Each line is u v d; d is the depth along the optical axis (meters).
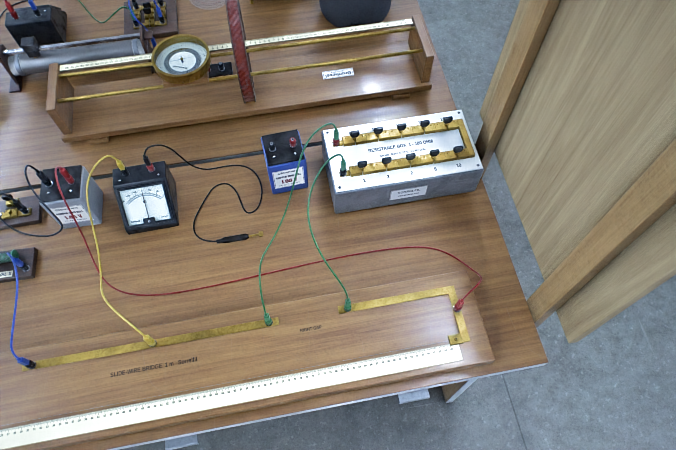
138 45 1.209
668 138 0.605
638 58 0.631
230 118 1.178
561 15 0.775
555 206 0.885
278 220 1.081
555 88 0.824
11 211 1.065
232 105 1.176
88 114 1.163
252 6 1.354
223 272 1.029
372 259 1.043
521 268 1.905
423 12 2.476
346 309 0.955
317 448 1.634
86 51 1.198
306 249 1.052
